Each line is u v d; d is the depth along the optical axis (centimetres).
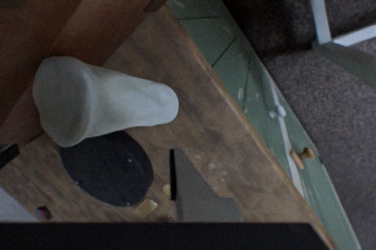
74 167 29.3
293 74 91.3
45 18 9.3
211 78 19.6
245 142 21.7
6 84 12.1
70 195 39.9
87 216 41.9
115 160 25.6
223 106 20.5
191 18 32.8
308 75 89.6
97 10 11.7
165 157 26.6
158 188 30.1
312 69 88.0
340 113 92.9
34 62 12.0
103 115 12.2
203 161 24.8
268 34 86.9
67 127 11.7
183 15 29.5
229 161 23.6
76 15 10.7
